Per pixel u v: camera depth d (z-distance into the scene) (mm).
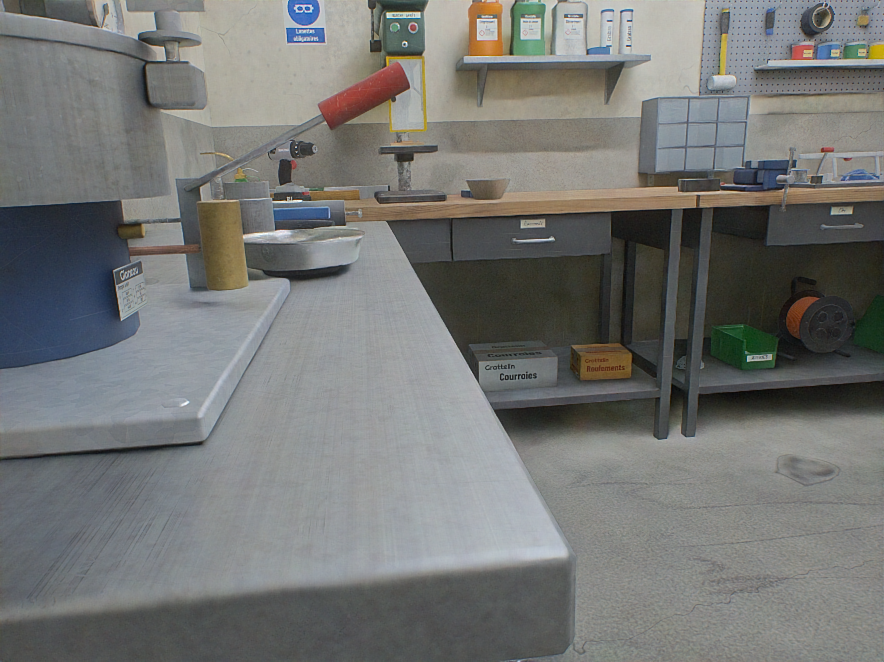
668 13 2647
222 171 531
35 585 180
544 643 194
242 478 239
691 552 1687
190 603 177
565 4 2450
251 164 2592
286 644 183
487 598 187
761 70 2730
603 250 2166
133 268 398
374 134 2622
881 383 2887
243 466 249
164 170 384
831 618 1430
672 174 2820
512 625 191
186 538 201
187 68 354
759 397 2764
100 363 341
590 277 2893
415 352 397
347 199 2493
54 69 303
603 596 1527
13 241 327
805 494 1959
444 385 335
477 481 232
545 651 195
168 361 341
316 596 180
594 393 2307
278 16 2470
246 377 358
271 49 2496
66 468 252
